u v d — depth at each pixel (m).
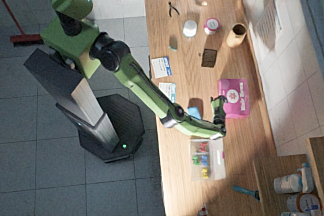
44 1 2.617
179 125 1.275
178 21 1.908
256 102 1.751
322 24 1.150
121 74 1.179
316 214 0.979
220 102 1.514
